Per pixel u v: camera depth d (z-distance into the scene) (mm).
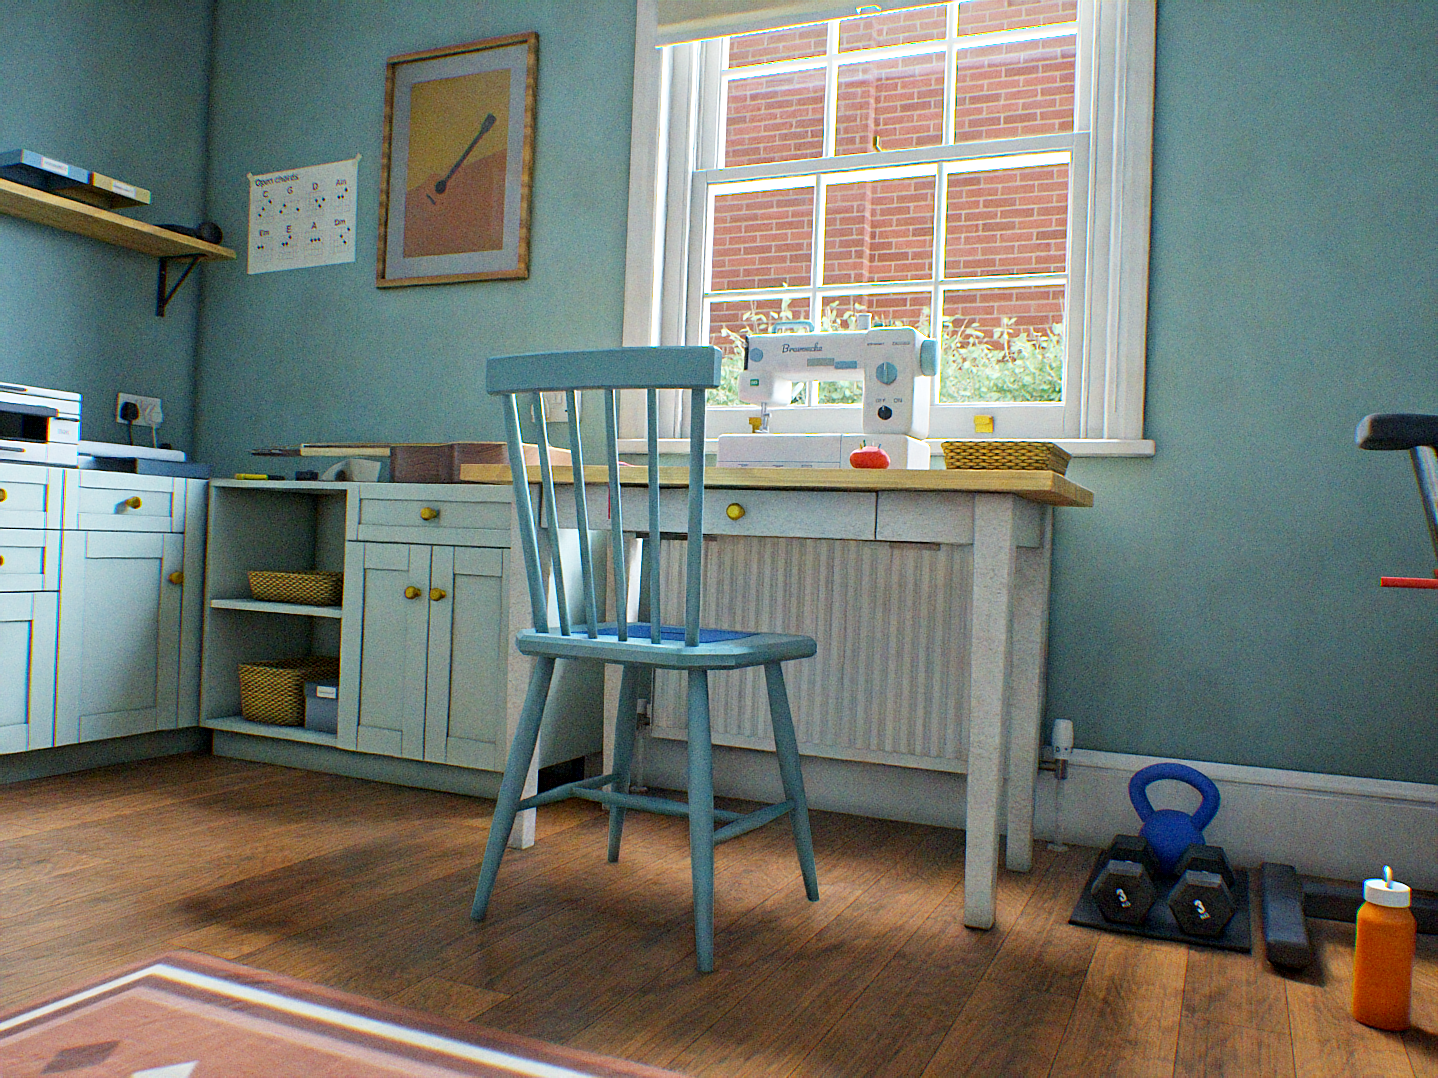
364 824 2361
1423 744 2192
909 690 2490
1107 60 2508
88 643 2677
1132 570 2419
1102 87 2512
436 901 1889
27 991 1447
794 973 1636
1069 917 1914
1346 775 2245
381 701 2698
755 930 1813
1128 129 2423
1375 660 2229
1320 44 2290
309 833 2272
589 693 2801
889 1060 1366
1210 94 2374
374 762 2777
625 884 2028
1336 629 2259
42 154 3062
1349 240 2263
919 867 2213
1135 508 2419
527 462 2640
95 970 1527
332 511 3271
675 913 1881
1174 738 2377
